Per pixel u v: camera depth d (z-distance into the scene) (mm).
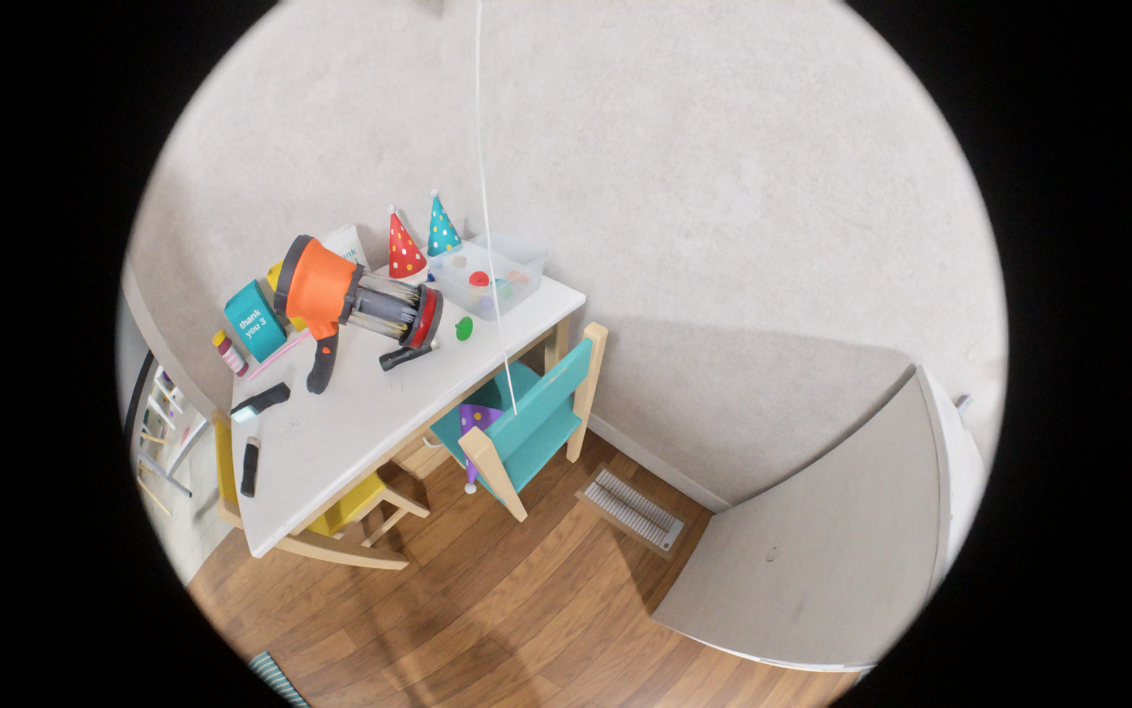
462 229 715
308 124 249
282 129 204
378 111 357
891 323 165
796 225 223
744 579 280
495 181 520
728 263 317
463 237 735
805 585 149
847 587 83
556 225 488
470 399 578
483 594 474
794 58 89
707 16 110
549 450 505
